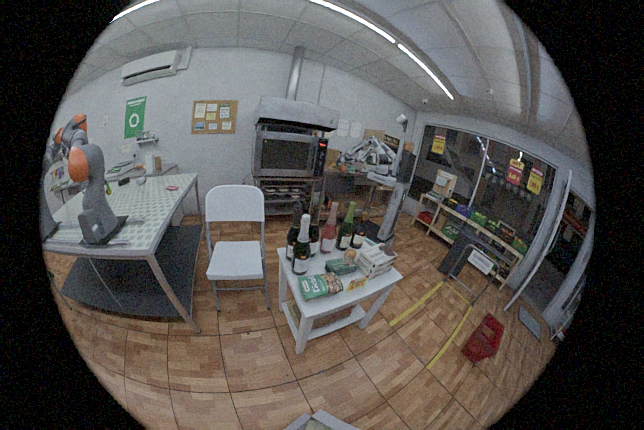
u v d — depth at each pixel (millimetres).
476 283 1543
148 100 1103
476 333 692
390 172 1907
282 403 490
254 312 1100
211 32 867
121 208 578
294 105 1400
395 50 1159
